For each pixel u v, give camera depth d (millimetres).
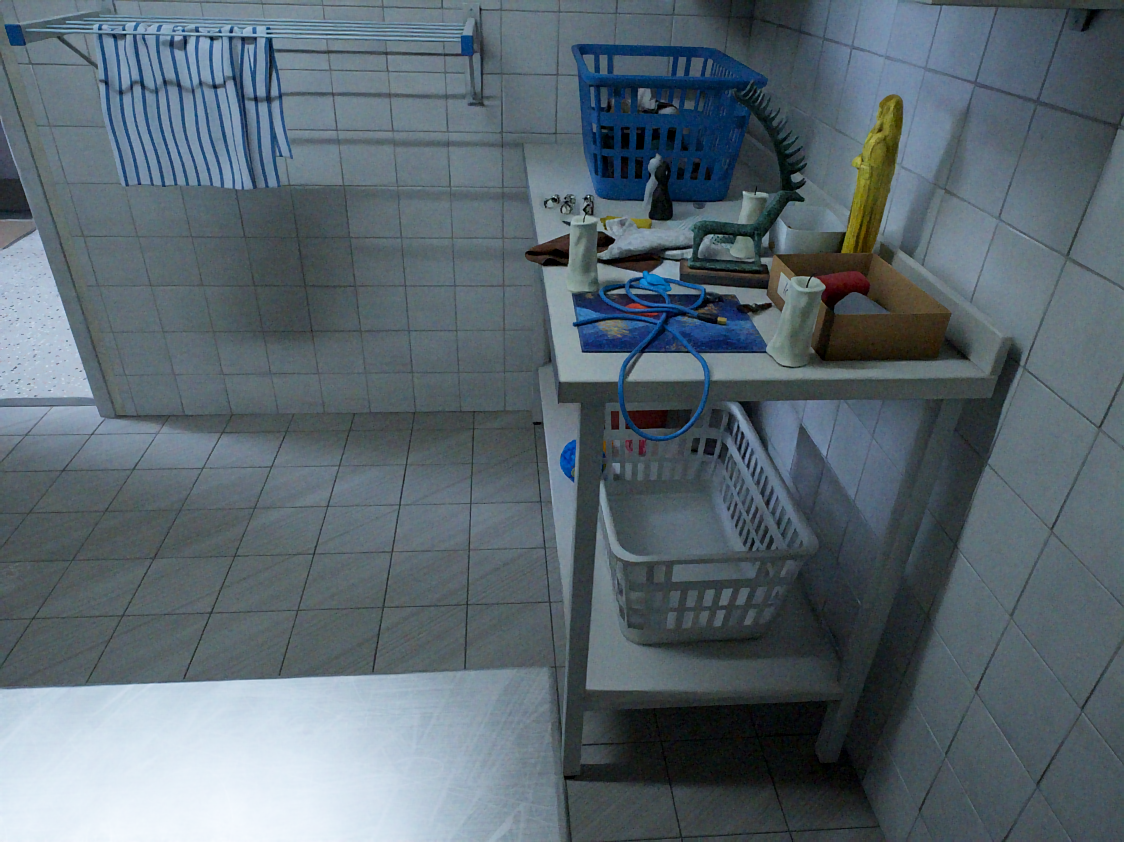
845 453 1571
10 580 1931
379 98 2131
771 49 1955
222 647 1770
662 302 1230
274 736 471
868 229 1261
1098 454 908
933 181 1241
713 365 1058
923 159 1269
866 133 1463
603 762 1550
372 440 2513
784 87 1871
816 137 1690
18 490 2238
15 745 460
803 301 1010
